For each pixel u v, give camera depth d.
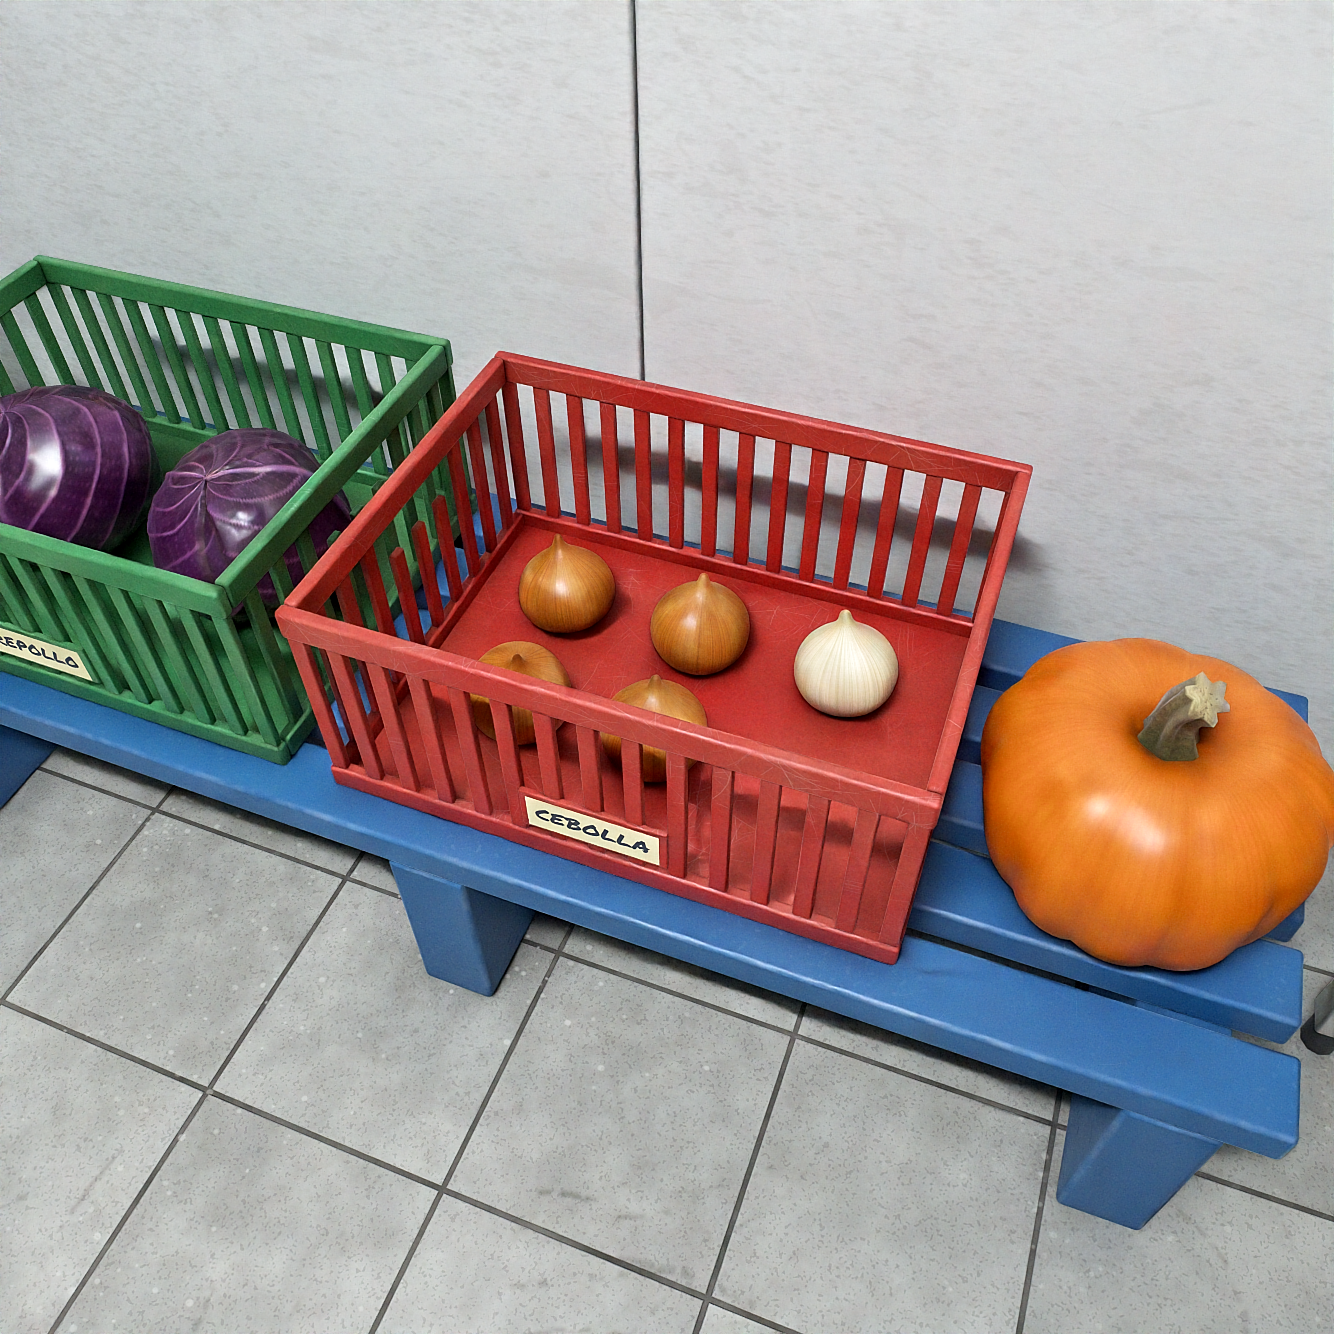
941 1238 0.795
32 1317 0.763
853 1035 0.895
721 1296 0.772
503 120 0.833
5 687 0.873
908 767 0.811
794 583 0.919
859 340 0.856
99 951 0.946
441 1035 0.897
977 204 0.754
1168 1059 0.674
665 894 0.751
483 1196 0.816
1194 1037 0.682
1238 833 0.623
